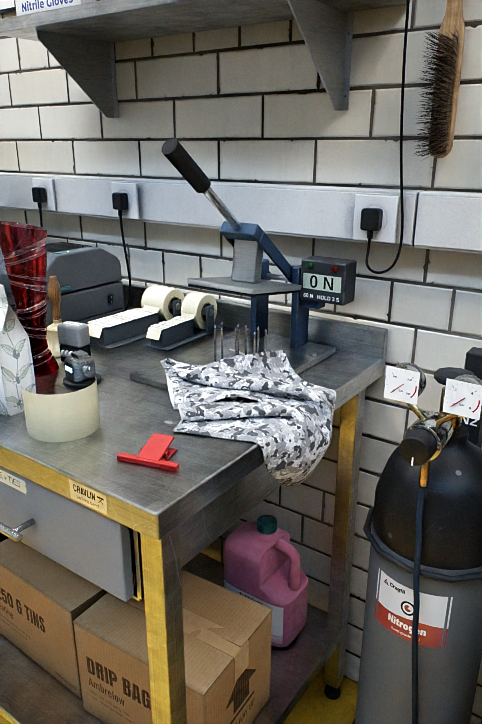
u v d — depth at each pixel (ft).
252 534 4.497
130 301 4.966
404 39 3.301
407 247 3.788
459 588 2.990
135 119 4.767
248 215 4.211
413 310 3.880
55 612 3.967
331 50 3.516
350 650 5.022
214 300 4.534
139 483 2.510
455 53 3.166
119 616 3.800
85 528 2.700
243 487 3.274
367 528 3.288
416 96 3.507
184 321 4.295
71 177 5.154
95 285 4.590
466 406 2.587
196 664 3.449
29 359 3.149
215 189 4.312
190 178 3.098
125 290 5.237
